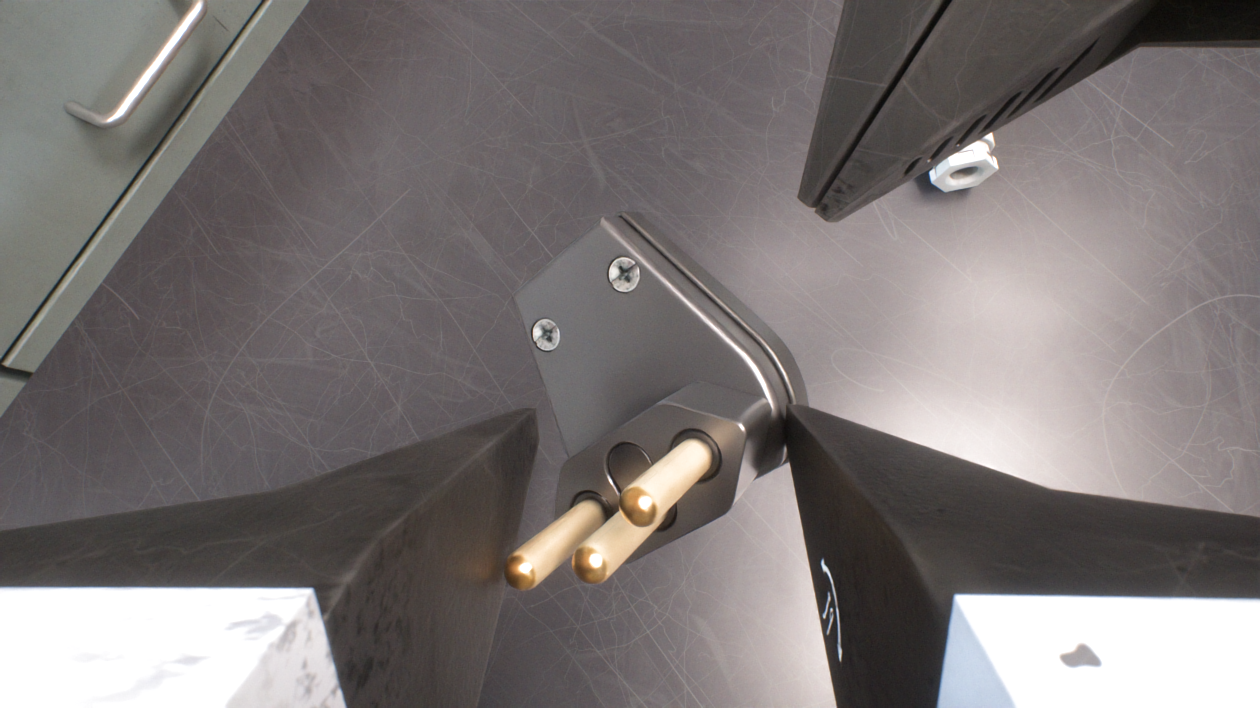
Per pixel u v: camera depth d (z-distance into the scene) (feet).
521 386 0.915
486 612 0.250
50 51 1.217
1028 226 0.904
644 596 0.821
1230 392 0.818
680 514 0.303
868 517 0.183
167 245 1.041
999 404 0.842
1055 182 0.917
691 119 1.007
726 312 0.353
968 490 0.190
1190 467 0.798
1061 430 0.825
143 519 0.186
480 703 0.806
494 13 1.103
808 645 0.786
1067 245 0.891
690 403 0.300
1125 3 0.221
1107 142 0.926
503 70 1.069
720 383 0.335
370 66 1.099
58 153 1.295
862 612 0.192
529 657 0.815
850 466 0.218
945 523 0.166
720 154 0.984
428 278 0.977
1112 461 0.809
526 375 0.918
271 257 1.015
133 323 1.007
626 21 1.071
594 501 0.322
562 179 1.001
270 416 0.941
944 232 0.914
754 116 0.997
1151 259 0.874
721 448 0.289
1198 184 0.896
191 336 0.991
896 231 0.921
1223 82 0.933
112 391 0.978
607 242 0.351
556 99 1.042
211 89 1.526
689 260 0.376
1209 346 0.835
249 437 0.935
